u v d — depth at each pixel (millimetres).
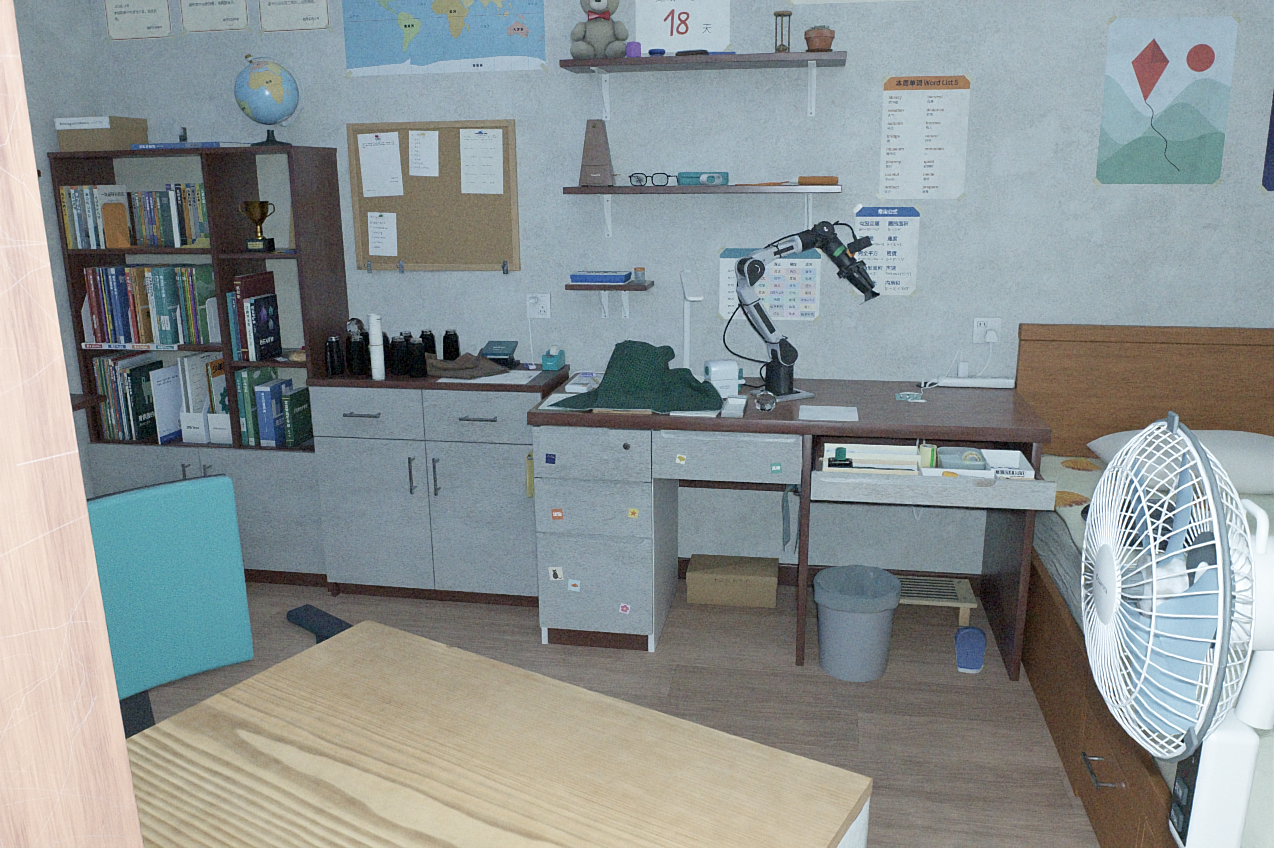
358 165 3386
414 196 3378
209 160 3171
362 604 3364
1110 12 2874
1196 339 2994
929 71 3003
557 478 2915
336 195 3390
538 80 3219
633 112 3191
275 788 1036
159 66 3438
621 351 3063
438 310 3478
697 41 3101
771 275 3240
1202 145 2916
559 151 3264
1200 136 2911
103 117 3208
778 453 2759
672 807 1000
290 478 3364
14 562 284
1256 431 3037
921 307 3181
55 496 299
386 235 3430
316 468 3336
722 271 3266
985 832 2157
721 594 3325
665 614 3217
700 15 3080
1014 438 2627
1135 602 1045
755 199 3190
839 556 3438
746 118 3133
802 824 971
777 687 2791
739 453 2779
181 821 982
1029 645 2814
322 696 1222
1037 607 2735
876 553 3412
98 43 3458
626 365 3025
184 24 3383
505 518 3212
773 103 3107
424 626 3195
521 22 3182
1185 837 1079
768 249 2895
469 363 3283
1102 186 2995
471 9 3200
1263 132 2878
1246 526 924
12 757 286
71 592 307
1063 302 3099
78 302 3393
